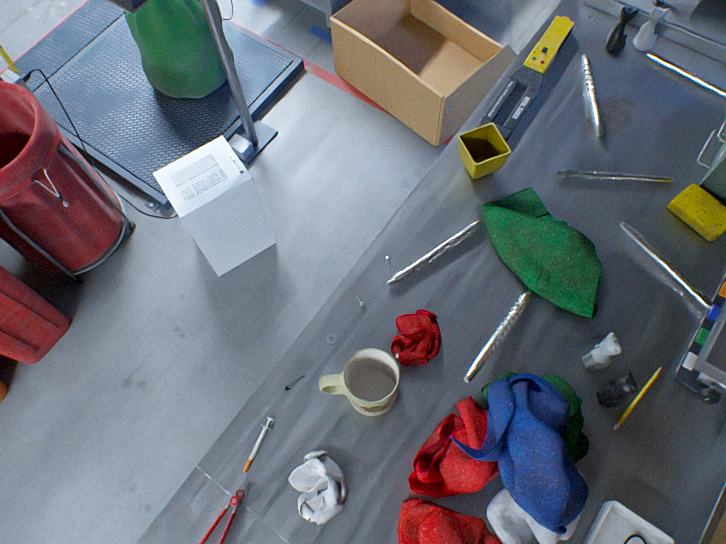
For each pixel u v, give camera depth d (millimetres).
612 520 980
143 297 2145
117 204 2181
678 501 990
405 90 2235
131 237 2254
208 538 1003
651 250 1166
